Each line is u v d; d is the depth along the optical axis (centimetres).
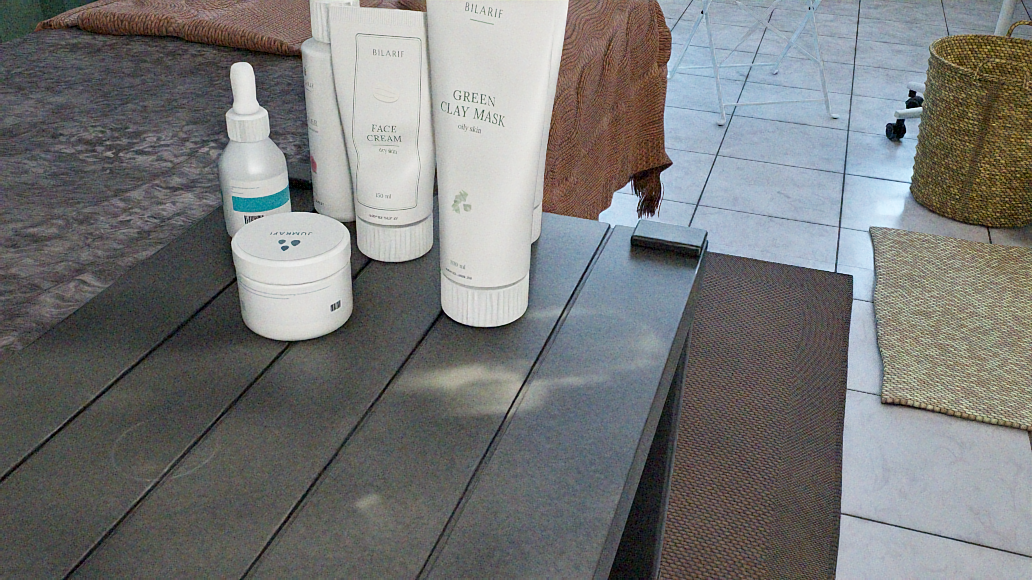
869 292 202.9
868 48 354.6
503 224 47.9
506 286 50.1
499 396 45.9
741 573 134.2
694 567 134.9
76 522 38.1
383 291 53.8
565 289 54.5
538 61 43.9
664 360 48.8
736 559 136.4
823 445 158.6
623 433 43.8
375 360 48.1
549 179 131.7
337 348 48.9
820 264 212.7
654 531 69.4
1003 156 220.5
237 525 38.2
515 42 44.0
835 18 389.1
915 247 219.5
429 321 51.3
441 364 48.0
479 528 38.4
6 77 115.6
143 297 52.5
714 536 140.1
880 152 269.1
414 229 55.9
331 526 38.3
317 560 36.8
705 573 134.0
